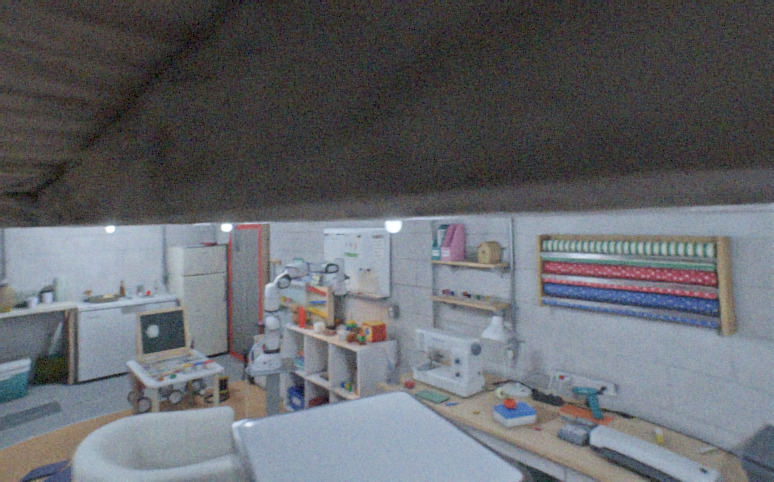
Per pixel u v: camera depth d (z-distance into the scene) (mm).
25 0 484
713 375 1939
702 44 154
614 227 2227
